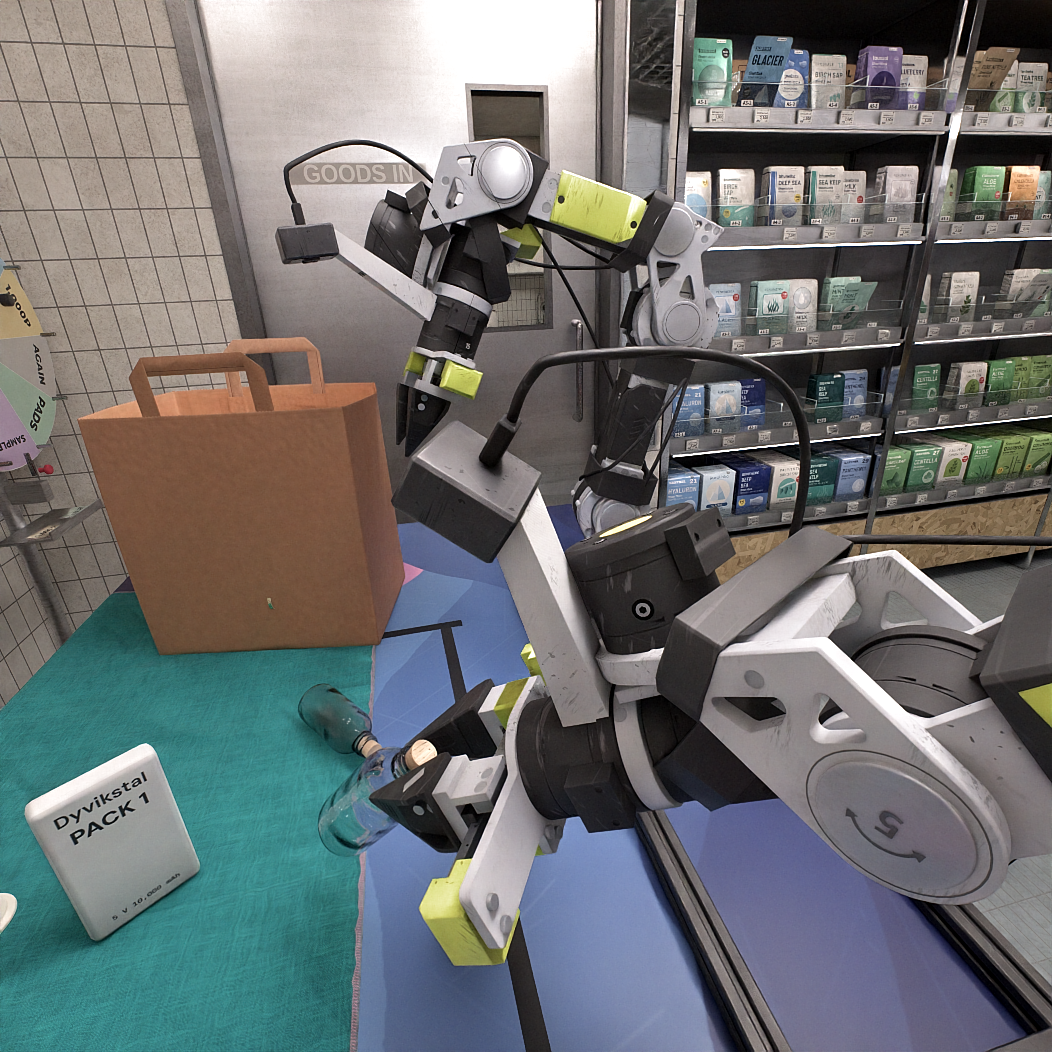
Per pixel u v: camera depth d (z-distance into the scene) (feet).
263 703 1.859
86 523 5.146
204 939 1.174
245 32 4.386
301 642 2.129
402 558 2.859
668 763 0.685
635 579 0.681
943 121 5.566
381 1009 1.047
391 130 4.829
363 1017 1.037
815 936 1.133
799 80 5.366
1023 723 0.417
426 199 1.482
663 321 1.647
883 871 0.502
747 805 1.424
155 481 1.865
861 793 0.493
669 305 1.635
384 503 2.275
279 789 1.528
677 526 0.664
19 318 4.124
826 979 1.063
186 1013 1.052
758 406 6.627
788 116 5.230
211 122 4.287
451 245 1.619
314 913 1.214
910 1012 1.010
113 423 1.789
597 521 1.885
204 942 1.168
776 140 6.039
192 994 1.080
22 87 3.979
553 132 5.103
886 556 0.645
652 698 0.746
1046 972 3.489
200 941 1.170
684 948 1.122
